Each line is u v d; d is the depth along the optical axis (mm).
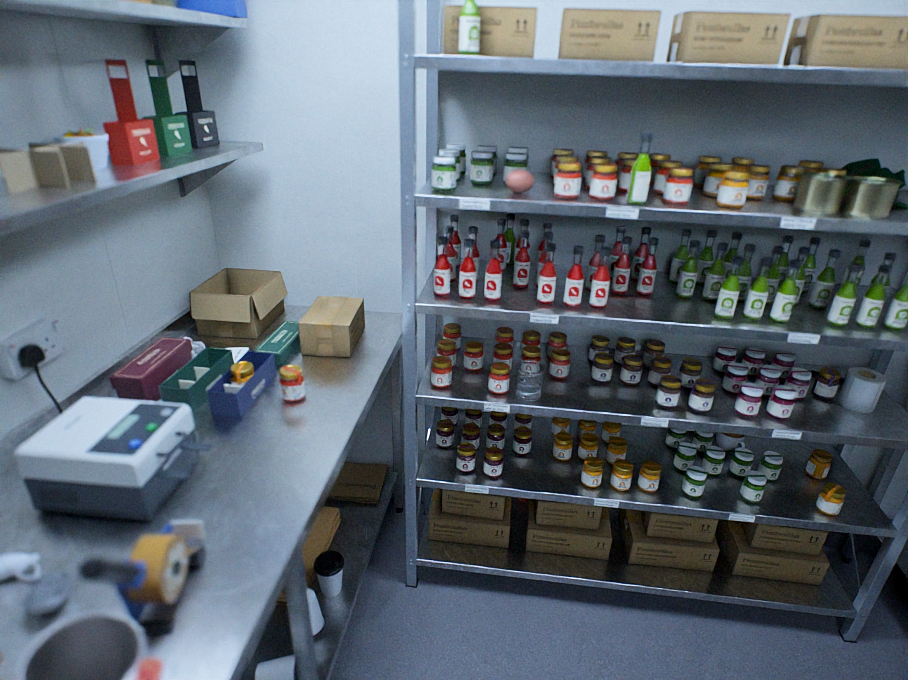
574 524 2012
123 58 1519
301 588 1223
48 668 735
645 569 2000
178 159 1461
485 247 1937
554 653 1855
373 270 2025
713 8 1562
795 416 1670
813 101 1629
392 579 2099
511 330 1945
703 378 1858
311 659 1332
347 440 1370
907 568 1937
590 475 1813
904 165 1672
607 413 1655
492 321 2054
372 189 1898
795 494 1840
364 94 1771
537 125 1748
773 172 1724
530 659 1834
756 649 1890
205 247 1985
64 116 1343
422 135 1803
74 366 1436
